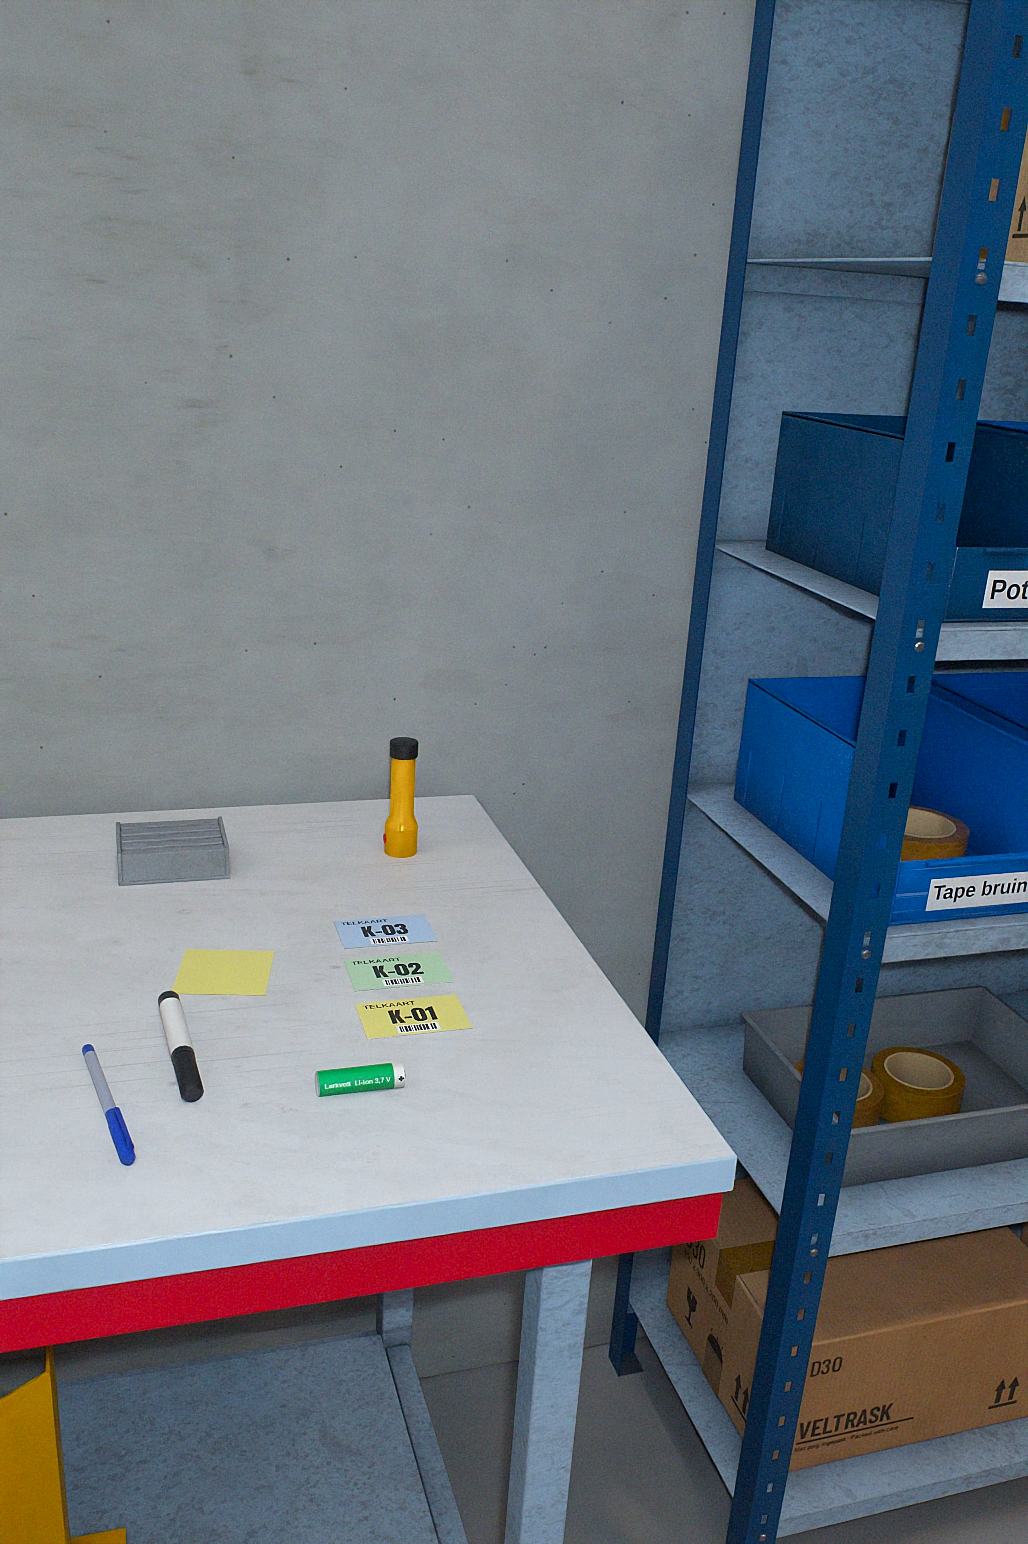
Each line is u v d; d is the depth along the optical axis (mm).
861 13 1338
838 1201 1416
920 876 1252
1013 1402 1651
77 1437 1483
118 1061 966
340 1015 1047
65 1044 983
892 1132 1426
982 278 1026
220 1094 935
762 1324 1434
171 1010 1007
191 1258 802
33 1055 966
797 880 1352
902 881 1248
